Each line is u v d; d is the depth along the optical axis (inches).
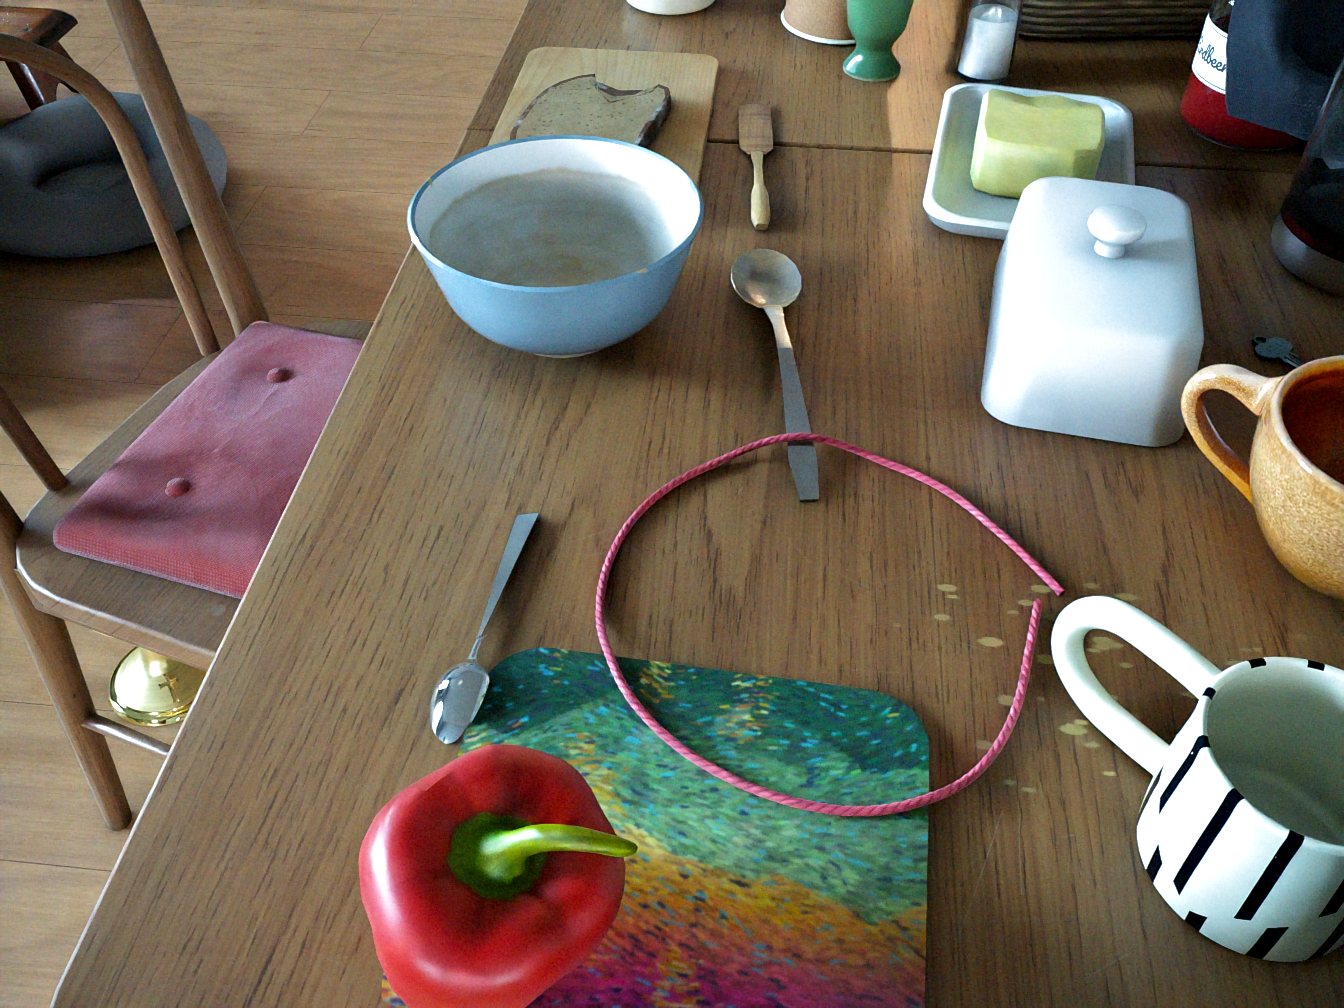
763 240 28.33
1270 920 15.24
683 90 32.92
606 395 24.27
